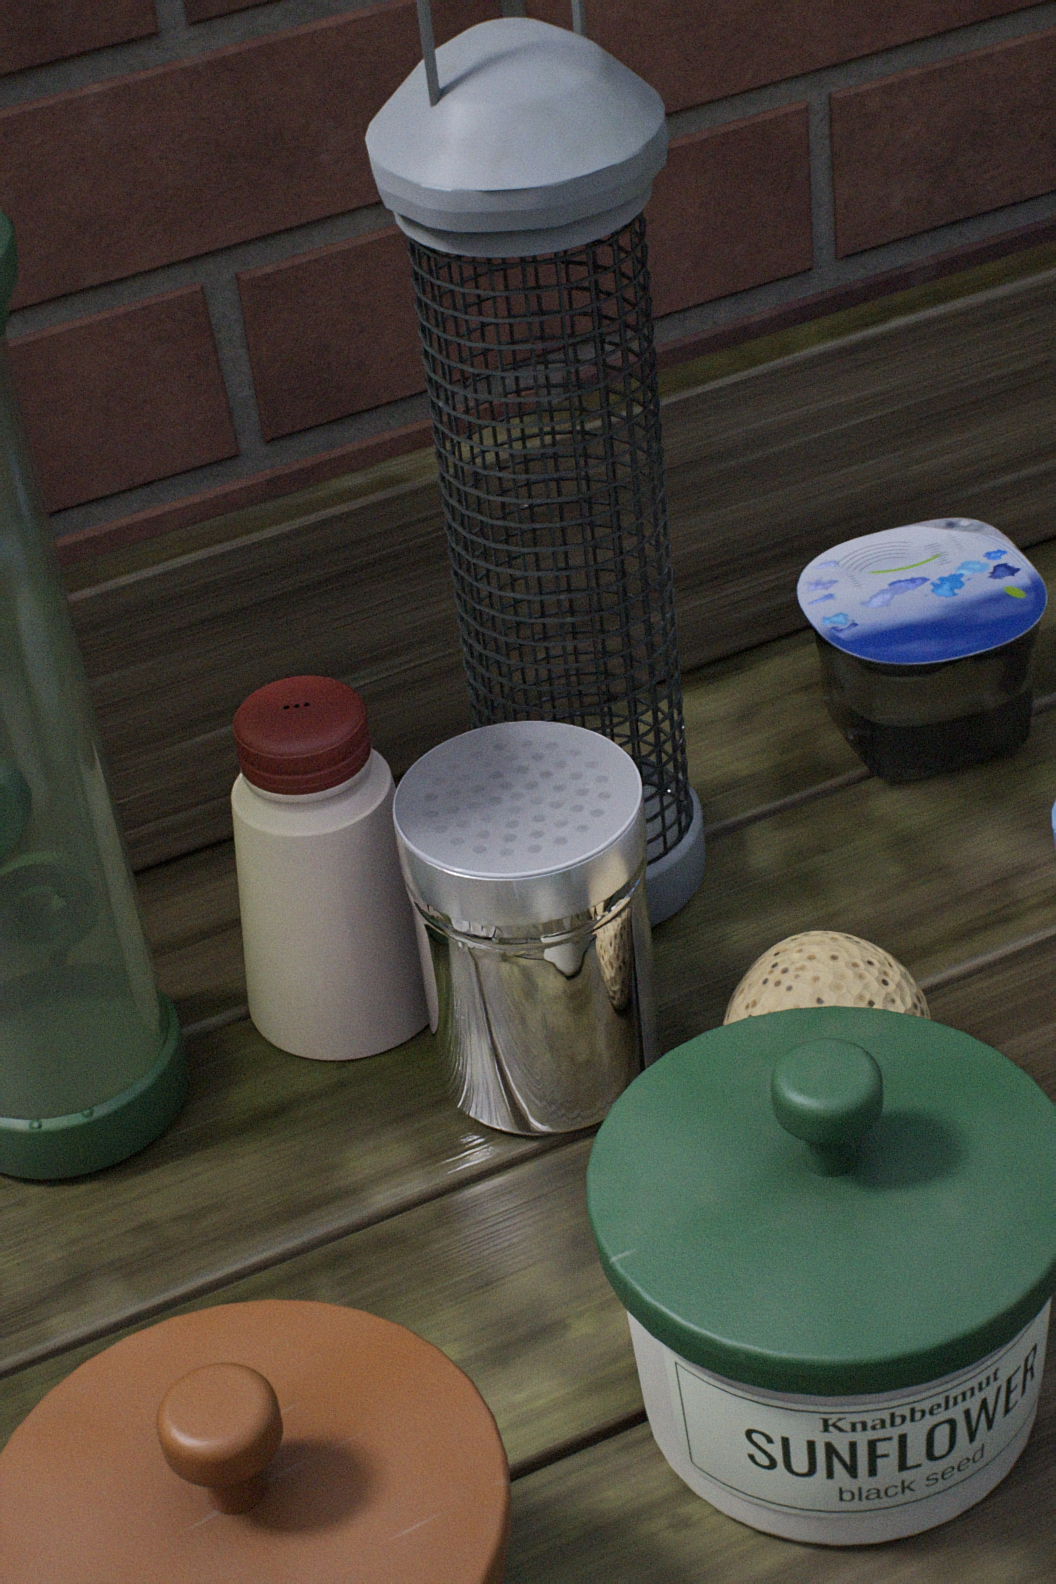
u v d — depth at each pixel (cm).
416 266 73.9
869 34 95.6
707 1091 68.1
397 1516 58.7
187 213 87.9
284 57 86.5
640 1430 70.4
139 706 87.0
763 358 91.2
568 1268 75.1
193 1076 82.7
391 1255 76.1
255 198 88.6
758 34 93.6
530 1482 69.5
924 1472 65.1
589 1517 68.4
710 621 95.6
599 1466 69.6
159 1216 78.2
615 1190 65.9
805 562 96.1
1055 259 94.6
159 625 85.8
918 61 97.4
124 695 86.5
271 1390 58.1
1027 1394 66.6
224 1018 84.9
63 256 86.8
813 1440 64.0
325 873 78.9
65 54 83.3
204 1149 80.2
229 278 90.0
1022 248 103.5
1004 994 82.0
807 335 92.1
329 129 88.5
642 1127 67.5
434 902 74.6
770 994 75.3
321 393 93.5
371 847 79.2
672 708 82.6
